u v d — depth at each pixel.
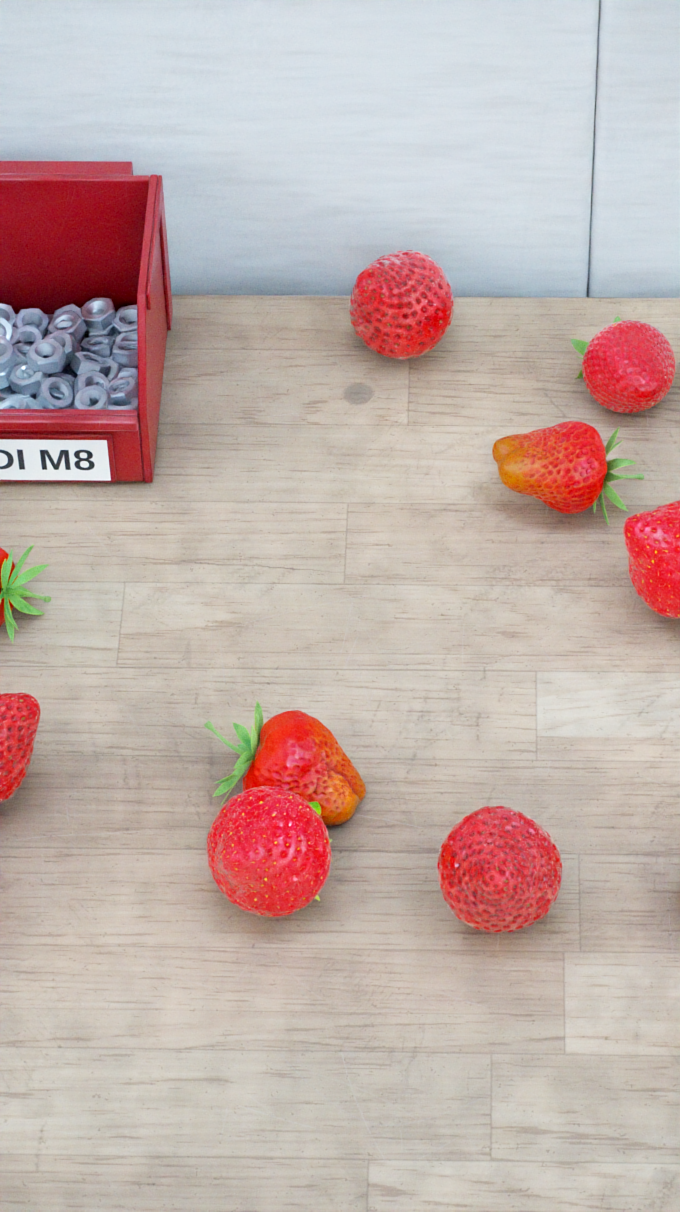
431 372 1.357
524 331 1.372
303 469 1.322
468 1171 1.108
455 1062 1.137
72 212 1.336
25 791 1.217
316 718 1.204
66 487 1.318
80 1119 1.124
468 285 1.411
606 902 1.180
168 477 1.320
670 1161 1.110
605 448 1.292
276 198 1.379
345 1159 1.112
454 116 1.345
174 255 1.403
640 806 1.208
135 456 1.304
